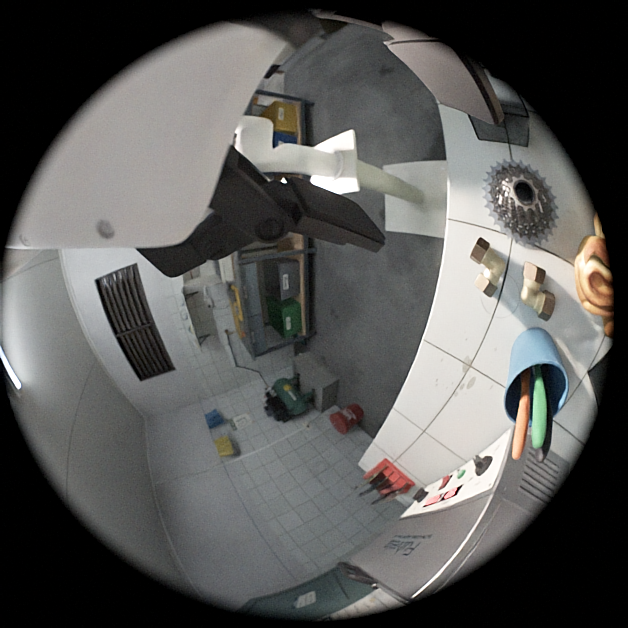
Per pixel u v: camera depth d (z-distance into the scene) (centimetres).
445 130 11.8
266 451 173.3
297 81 93.7
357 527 89.4
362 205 117.9
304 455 170.1
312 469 154.3
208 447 167.9
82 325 100.6
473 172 12.4
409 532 12.6
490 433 16.9
